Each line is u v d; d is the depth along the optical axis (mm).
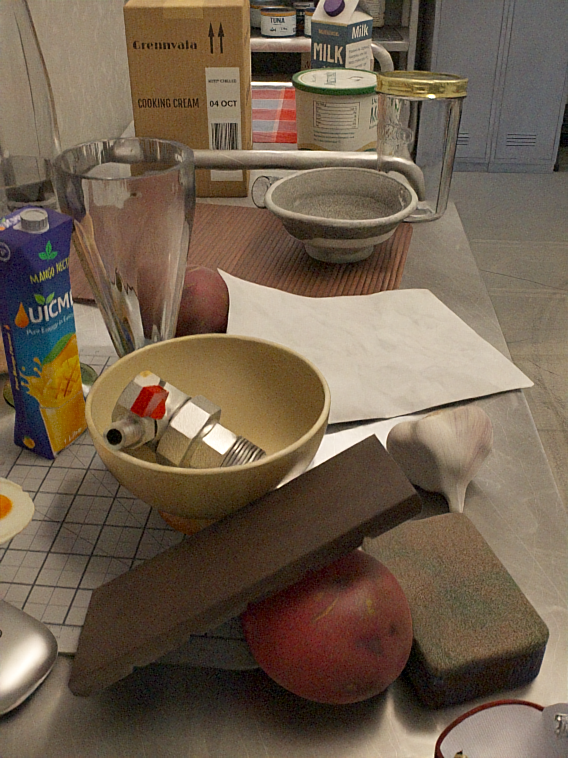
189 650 411
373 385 618
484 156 3629
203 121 1045
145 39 991
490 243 3004
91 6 1361
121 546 473
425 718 381
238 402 529
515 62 3404
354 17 1204
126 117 1629
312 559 349
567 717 330
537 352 2345
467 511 503
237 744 370
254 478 416
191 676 401
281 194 813
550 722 355
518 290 2679
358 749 368
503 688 392
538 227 3136
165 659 406
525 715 367
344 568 370
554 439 1995
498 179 3602
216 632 420
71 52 1262
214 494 416
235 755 365
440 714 383
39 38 1117
